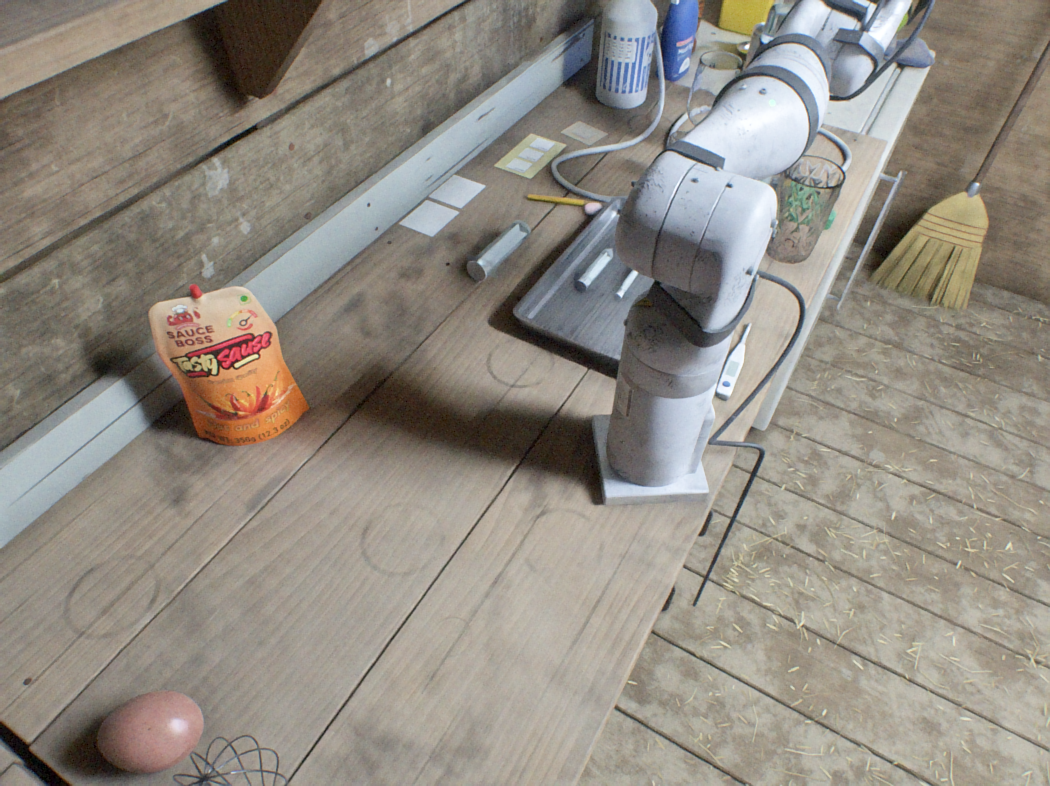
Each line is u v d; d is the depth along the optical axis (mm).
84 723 584
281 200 861
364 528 707
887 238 2434
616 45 1188
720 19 1608
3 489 662
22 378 663
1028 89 1856
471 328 897
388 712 594
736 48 1559
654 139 1205
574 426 797
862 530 1748
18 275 627
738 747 1417
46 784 573
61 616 643
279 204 861
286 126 822
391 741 579
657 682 1497
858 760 1406
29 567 673
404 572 677
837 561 1691
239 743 576
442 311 916
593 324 900
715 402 824
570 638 638
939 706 1473
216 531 702
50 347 675
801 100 607
